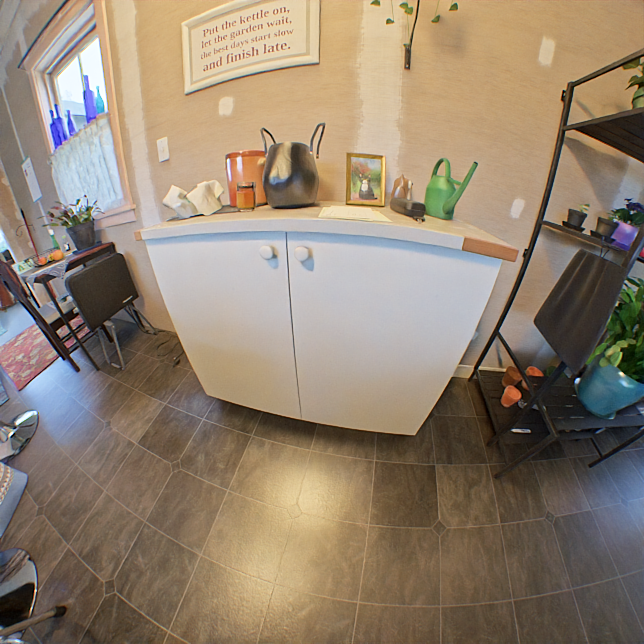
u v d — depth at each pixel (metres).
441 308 0.466
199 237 0.487
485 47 0.328
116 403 0.903
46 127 0.629
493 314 0.890
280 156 0.454
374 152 0.651
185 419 0.900
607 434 0.629
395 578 0.414
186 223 0.462
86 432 0.720
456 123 0.517
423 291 0.454
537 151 0.470
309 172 0.504
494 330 0.906
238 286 0.548
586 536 0.335
